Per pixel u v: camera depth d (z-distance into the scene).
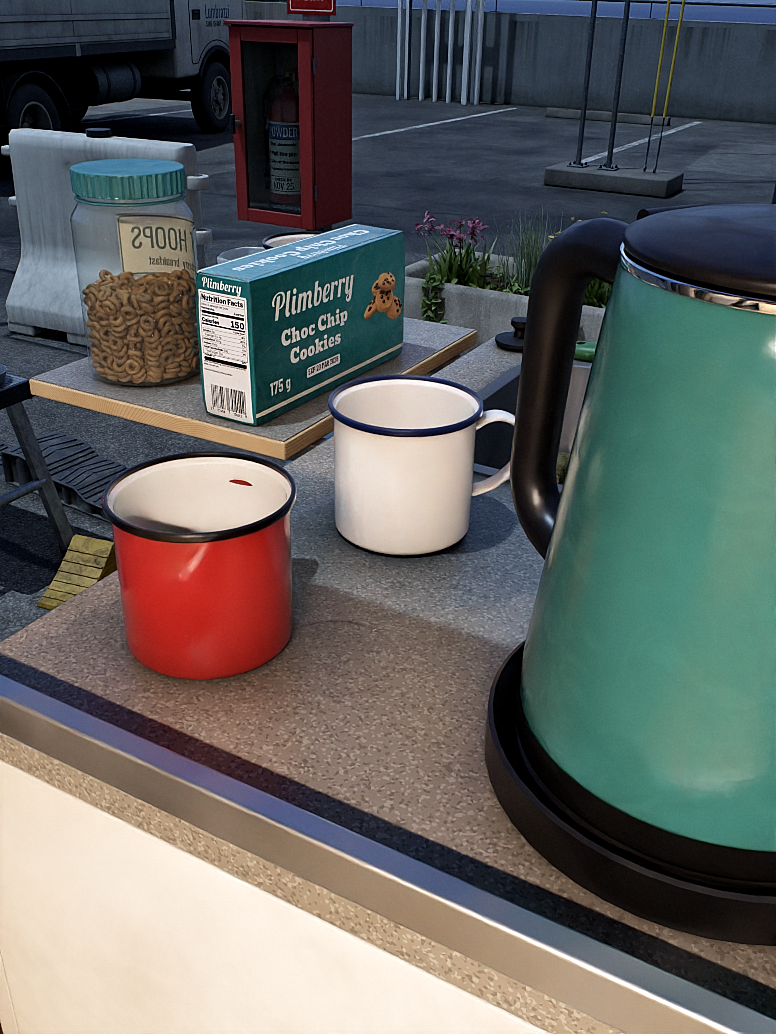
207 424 0.749
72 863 0.442
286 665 0.475
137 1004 0.464
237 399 0.738
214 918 0.401
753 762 0.321
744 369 0.283
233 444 0.743
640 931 0.343
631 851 0.356
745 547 0.298
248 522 0.508
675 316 0.295
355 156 9.398
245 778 0.406
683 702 0.322
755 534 0.296
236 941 0.400
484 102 14.472
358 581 0.544
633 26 13.098
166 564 0.432
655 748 0.332
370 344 0.848
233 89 3.412
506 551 0.577
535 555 0.574
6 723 0.420
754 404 0.284
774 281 0.273
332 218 3.564
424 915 0.333
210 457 0.497
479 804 0.396
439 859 0.370
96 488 2.916
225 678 0.464
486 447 0.812
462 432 0.546
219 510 0.509
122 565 0.449
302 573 0.550
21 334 4.368
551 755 0.372
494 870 0.366
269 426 0.744
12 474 3.038
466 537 0.591
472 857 0.371
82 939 0.466
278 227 6.478
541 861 0.370
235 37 3.329
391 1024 0.369
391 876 0.335
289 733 0.431
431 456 0.540
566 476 0.365
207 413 0.765
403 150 9.835
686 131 11.823
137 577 0.443
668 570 0.313
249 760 0.415
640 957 0.334
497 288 3.238
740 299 0.278
